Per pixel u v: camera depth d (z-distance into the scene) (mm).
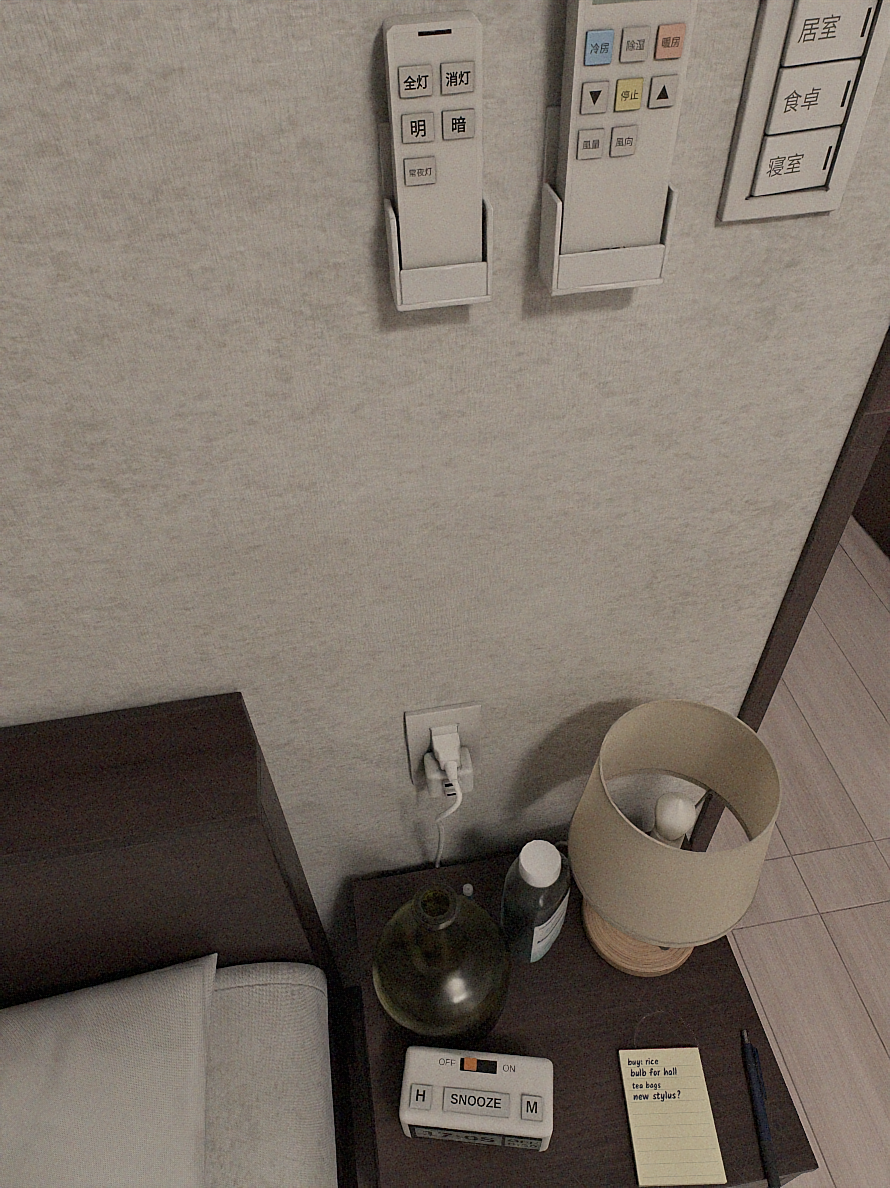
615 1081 774
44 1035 742
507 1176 726
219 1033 816
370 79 390
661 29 369
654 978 835
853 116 432
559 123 414
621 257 442
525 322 493
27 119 379
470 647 704
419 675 720
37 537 547
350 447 537
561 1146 740
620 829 647
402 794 857
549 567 649
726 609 724
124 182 404
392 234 415
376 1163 1121
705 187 453
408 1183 725
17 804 681
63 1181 655
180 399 493
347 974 1187
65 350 459
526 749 834
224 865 725
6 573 565
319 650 675
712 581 694
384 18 373
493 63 393
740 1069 777
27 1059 723
